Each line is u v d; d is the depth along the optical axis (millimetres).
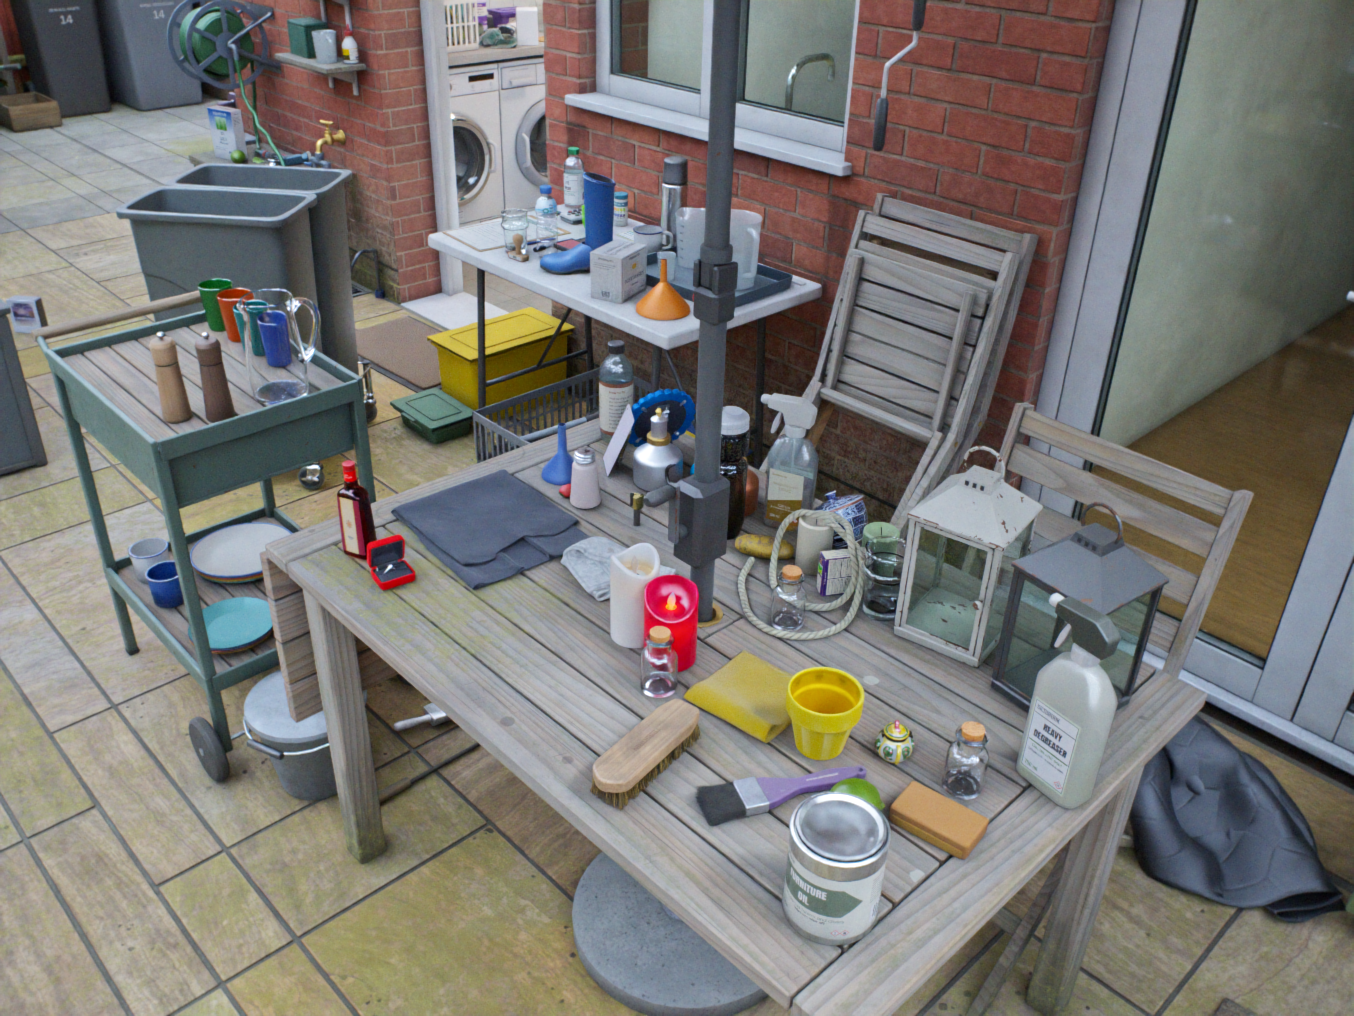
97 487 3608
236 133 5111
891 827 1465
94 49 8010
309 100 5040
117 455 2382
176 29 8190
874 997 1243
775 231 3305
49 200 6312
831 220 3143
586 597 1880
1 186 6540
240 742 2627
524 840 2397
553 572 1940
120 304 4971
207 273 3281
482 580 1897
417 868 2330
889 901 1366
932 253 2837
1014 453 2196
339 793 2269
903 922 1331
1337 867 2377
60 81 7949
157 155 7202
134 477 3669
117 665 2853
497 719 1618
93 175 6772
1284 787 2580
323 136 5057
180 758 2576
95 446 3844
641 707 1649
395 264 4967
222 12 4894
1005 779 1539
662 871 1389
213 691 2435
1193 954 2183
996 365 2799
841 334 2967
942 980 2124
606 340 4056
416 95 4710
